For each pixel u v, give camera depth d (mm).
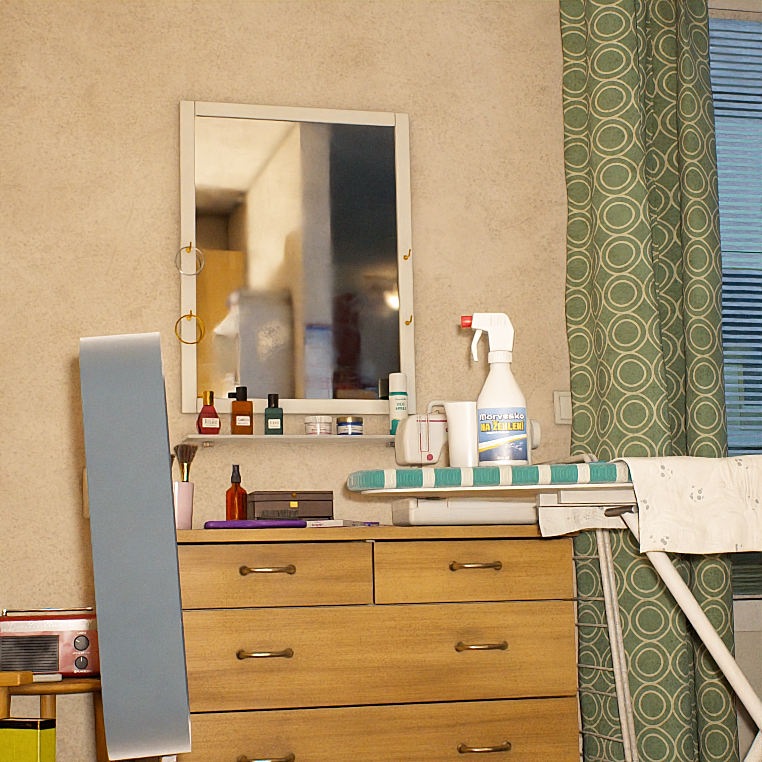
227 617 3063
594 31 3531
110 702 1386
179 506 3087
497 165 3835
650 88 3666
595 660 3407
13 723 1671
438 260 3763
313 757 3072
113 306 3544
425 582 3177
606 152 3479
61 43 3590
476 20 3870
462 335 3754
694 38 3620
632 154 3459
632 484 2142
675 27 3687
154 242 3587
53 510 3451
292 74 3727
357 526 3323
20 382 3468
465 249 3785
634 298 3409
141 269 3571
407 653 3148
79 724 3407
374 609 3142
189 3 3682
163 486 1416
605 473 2118
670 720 3286
